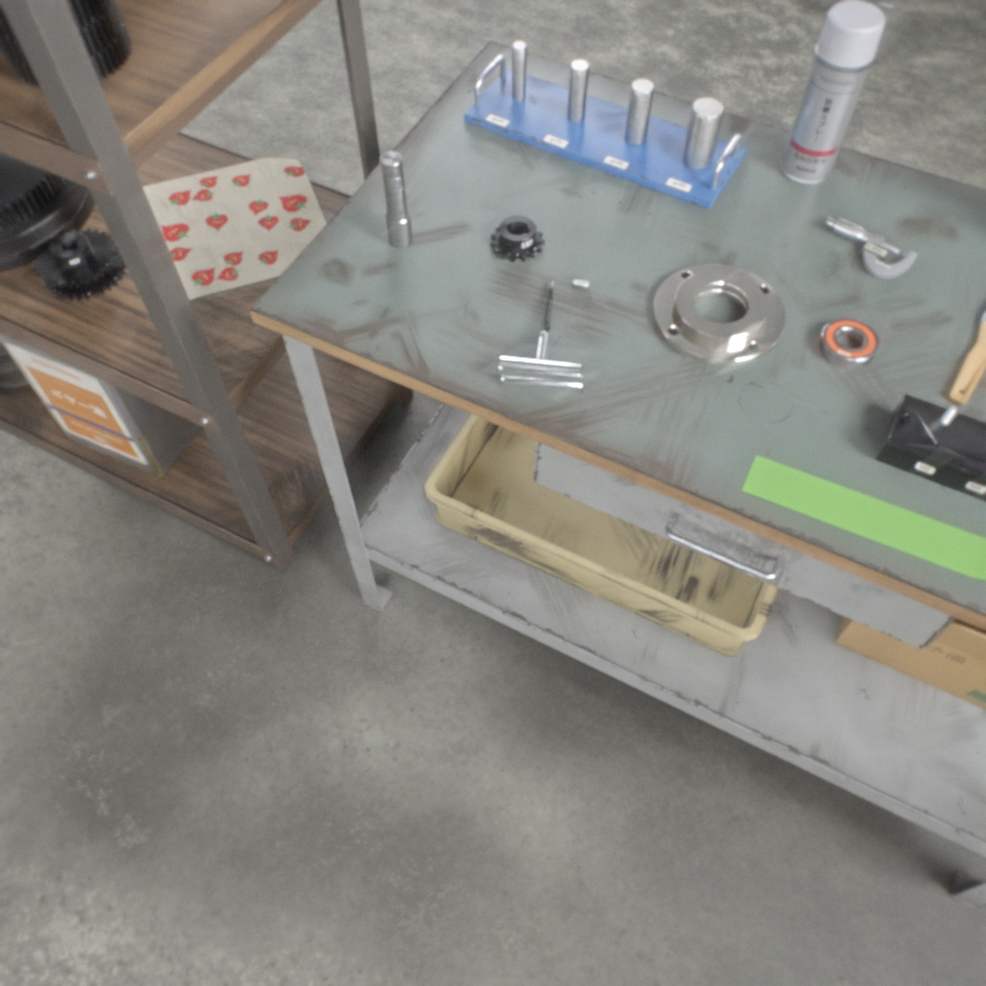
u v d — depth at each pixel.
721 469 0.983
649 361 1.063
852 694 1.460
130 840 1.598
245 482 1.583
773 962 1.491
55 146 1.032
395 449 2.033
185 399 1.432
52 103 0.977
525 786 1.641
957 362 1.059
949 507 0.956
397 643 1.788
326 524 1.932
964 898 1.524
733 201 1.206
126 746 1.685
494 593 1.558
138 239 1.121
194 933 1.520
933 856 1.576
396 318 1.102
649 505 1.063
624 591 1.491
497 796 1.632
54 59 0.919
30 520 1.942
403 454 2.025
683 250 1.159
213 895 1.550
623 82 1.343
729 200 1.207
